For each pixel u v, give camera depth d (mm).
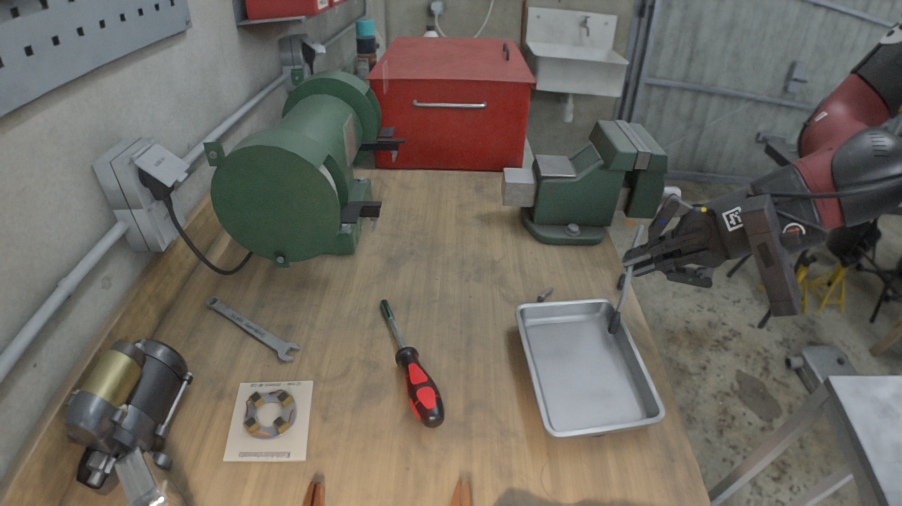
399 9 2191
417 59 929
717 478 1206
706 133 2622
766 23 2119
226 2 655
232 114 720
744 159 2723
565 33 2246
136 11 425
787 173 385
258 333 519
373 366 496
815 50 2182
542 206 681
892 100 376
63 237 369
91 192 408
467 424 440
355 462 401
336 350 512
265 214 516
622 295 497
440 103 818
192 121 608
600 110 2558
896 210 1239
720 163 2747
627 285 498
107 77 411
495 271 635
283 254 557
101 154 419
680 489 376
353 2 1528
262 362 491
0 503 253
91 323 412
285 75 928
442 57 947
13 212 303
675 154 2735
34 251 330
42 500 298
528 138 2697
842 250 2117
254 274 615
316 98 642
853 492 1099
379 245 677
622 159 602
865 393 491
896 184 296
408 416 446
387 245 677
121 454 333
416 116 858
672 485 380
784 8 2036
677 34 2224
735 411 1404
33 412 318
